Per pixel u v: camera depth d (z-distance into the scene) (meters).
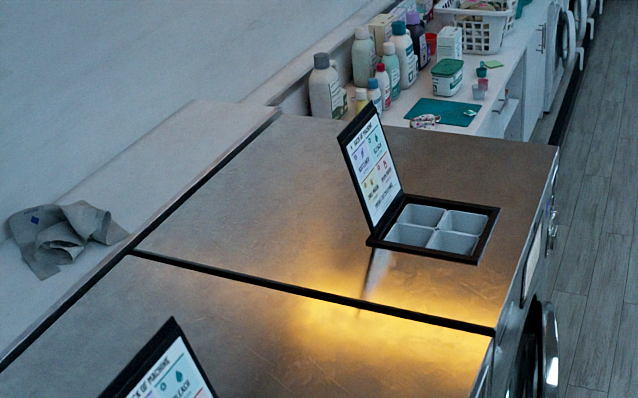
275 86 2.786
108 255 1.634
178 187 1.886
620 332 3.096
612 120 4.935
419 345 1.280
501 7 3.779
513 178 1.753
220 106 2.336
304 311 1.397
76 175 1.958
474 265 1.467
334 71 2.831
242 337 1.347
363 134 1.561
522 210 1.625
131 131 2.151
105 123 2.037
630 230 3.764
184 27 2.310
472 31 3.389
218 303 1.444
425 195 1.726
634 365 2.909
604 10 7.189
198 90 2.443
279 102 2.711
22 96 1.729
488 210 1.632
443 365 1.229
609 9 7.210
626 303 3.259
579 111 5.108
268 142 2.064
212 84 2.516
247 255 1.582
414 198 1.708
